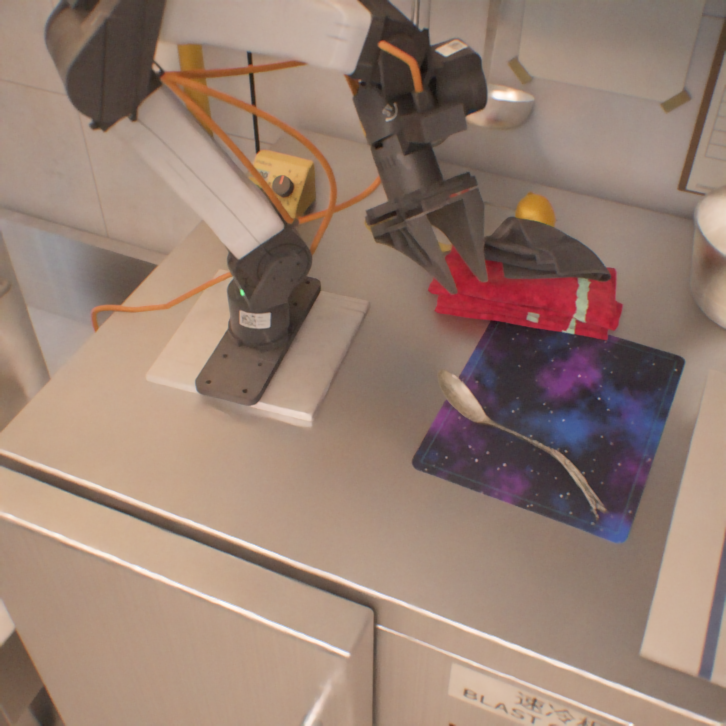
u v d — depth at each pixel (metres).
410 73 0.823
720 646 0.748
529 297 1.018
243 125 1.401
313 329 1.019
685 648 0.747
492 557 0.821
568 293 1.016
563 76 1.142
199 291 1.040
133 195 1.601
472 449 0.906
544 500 0.862
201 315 1.036
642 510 0.857
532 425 0.928
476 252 0.863
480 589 0.798
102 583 0.862
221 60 1.339
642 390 0.962
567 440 0.914
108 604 0.890
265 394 0.949
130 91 0.721
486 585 0.800
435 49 0.873
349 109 1.304
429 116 0.783
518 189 1.228
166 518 0.857
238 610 0.790
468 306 1.048
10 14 1.445
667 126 1.132
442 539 0.834
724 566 0.801
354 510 0.857
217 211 0.853
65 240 1.707
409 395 0.961
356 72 0.807
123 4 0.676
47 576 0.906
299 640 0.773
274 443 0.915
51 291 1.831
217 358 0.973
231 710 0.940
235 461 0.899
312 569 0.813
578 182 1.232
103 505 0.871
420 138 0.795
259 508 0.859
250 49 0.764
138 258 1.657
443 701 0.870
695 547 0.815
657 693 0.731
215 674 0.895
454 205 0.878
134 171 1.561
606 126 1.164
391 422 0.935
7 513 0.862
